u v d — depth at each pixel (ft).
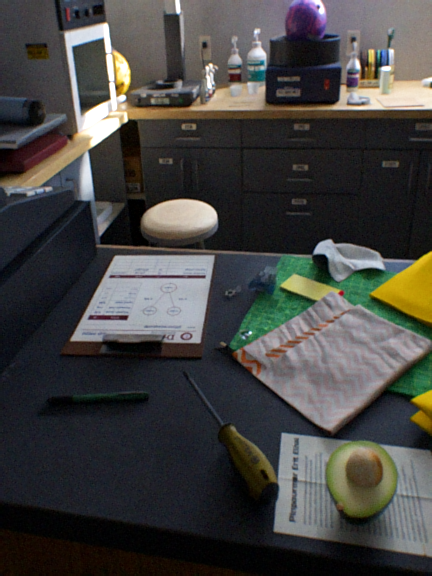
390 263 3.163
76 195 6.575
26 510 1.795
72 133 6.981
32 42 6.590
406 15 9.053
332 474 1.688
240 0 9.503
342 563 1.578
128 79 8.866
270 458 1.918
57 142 6.335
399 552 1.582
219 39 9.850
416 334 2.450
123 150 9.420
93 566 2.172
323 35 8.768
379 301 2.766
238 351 2.445
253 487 1.704
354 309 2.691
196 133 8.417
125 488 1.835
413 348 2.378
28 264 2.598
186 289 2.990
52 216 2.978
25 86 6.848
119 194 8.882
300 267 3.145
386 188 8.141
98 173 8.805
